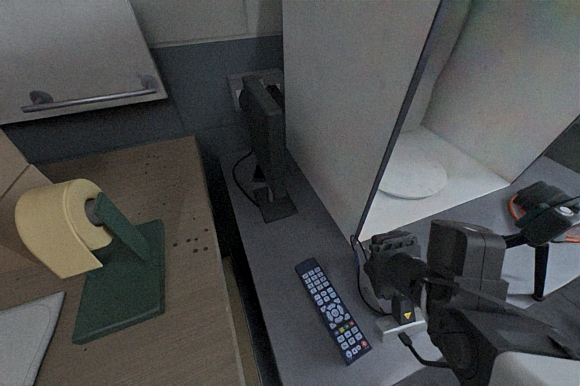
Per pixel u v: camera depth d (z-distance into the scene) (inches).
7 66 16.64
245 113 27.34
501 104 24.23
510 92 23.25
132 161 22.76
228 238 43.07
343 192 18.74
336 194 20.10
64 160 23.53
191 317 12.82
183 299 13.50
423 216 22.27
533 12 20.21
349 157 16.37
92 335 11.61
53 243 9.48
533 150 22.80
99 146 23.86
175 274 14.57
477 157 27.96
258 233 21.30
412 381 37.78
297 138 25.66
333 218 22.25
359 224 17.70
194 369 11.20
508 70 22.92
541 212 13.62
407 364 14.37
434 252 10.12
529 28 20.71
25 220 9.12
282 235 21.12
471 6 24.34
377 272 13.48
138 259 14.39
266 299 17.19
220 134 27.99
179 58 21.25
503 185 25.12
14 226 14.10
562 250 19.74
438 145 30.51
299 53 19.33
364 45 11.93
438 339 8.46
